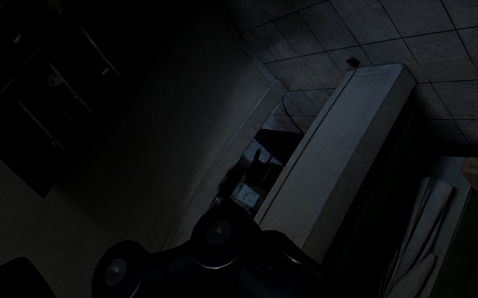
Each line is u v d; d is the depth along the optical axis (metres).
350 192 1.529
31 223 0.821
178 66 1.930
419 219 1.906
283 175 1.658
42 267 0.808
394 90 1.858
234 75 2.357
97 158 1.323
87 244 1.136
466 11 1.534
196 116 2.043
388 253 1.946
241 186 5.989
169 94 1.858
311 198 1.463
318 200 1.419
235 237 0.055
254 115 2.431
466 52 1.722
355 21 1.822
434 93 2.057
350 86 2.051
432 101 2.123
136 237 1.470
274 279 0.050
